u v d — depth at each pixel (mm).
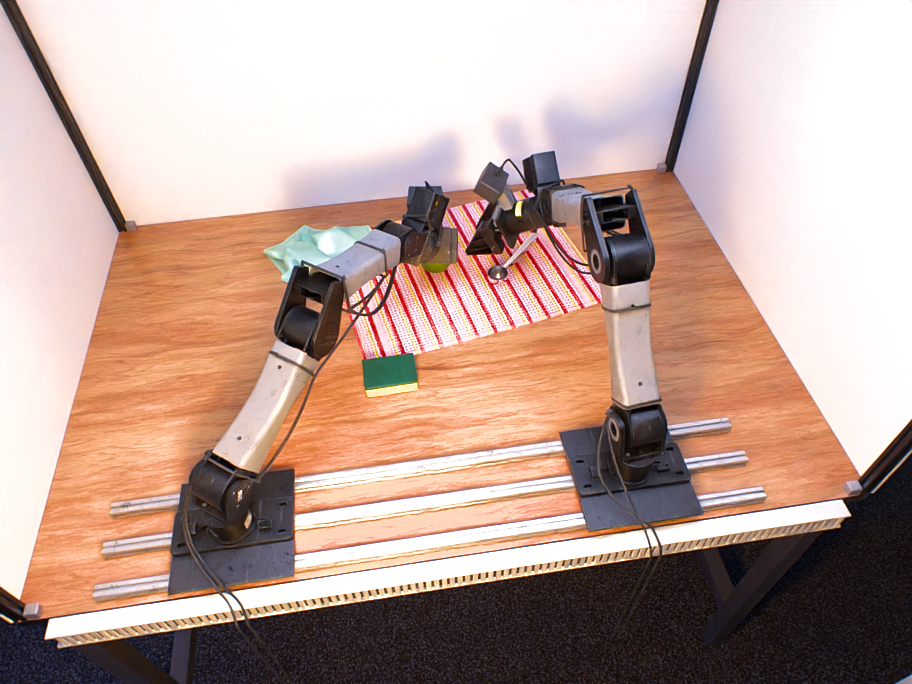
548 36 1413
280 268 1507
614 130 1611
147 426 1240
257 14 1296
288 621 1831
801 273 1229
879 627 1784
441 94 1477
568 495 1128
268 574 1026
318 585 1043
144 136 1450
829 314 1165
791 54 1177
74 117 1397
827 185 1127
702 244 1526
